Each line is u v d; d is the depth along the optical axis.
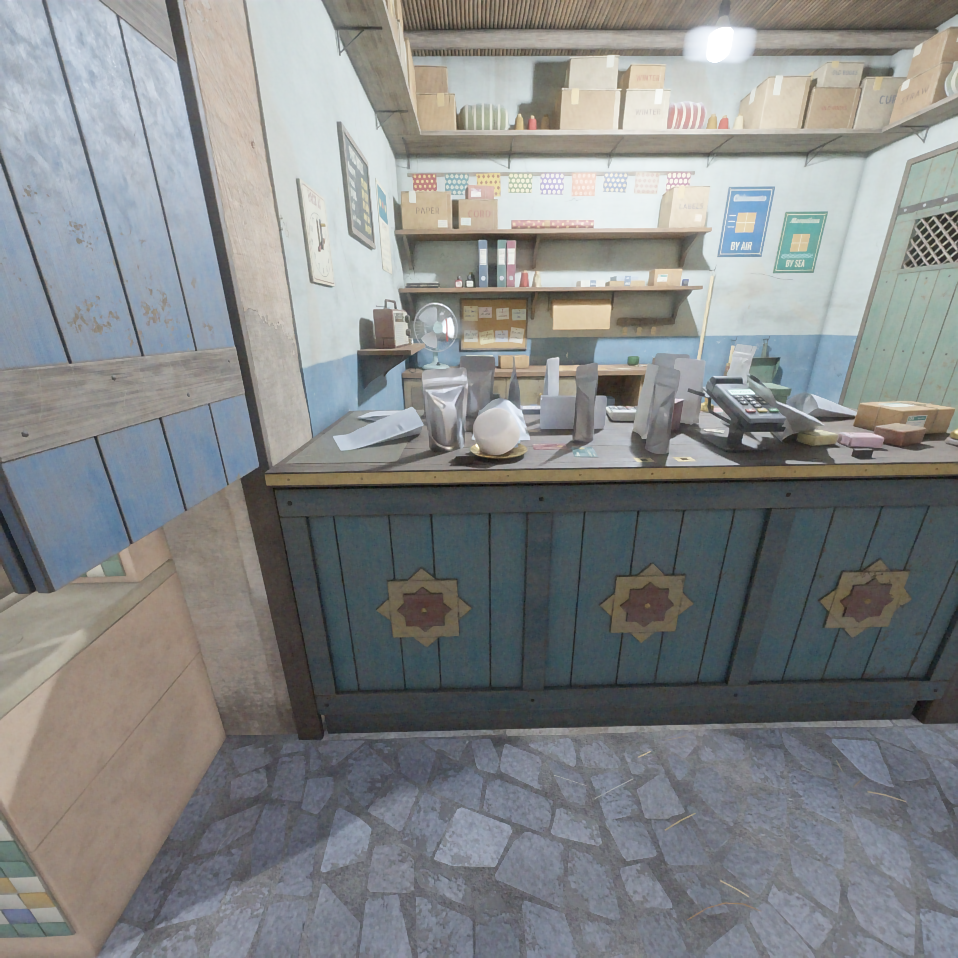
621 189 2.674
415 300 2.883
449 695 1.182
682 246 2.783
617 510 0.993
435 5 2.042
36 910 0.760
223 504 1.007
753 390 1.054
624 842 1.002
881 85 2.295
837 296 2.873
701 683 1.200
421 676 1.175
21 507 0.458
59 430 0.496
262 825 1.043
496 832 1.023
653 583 1.077
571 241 2.777
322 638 1.106
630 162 2.631
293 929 0.863
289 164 1.078
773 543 1.033
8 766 0.677
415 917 0.881
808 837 1.007
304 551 1.015
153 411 0.632
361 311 1.752
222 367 0.791
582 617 1.116
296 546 1.010
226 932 0.860
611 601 1.094
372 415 1.381
